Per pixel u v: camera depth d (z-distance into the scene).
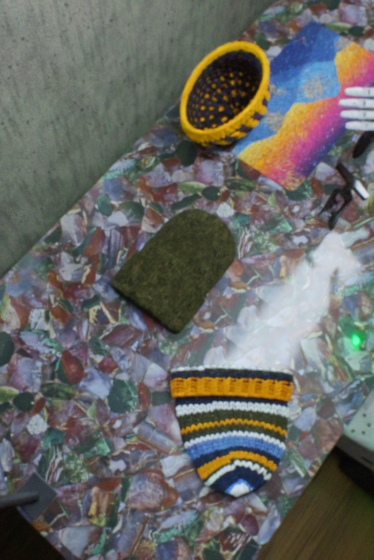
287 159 1.127
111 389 0.971
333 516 1.630
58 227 1.091
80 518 0.897
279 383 0.925
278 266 1.046
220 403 0.922
